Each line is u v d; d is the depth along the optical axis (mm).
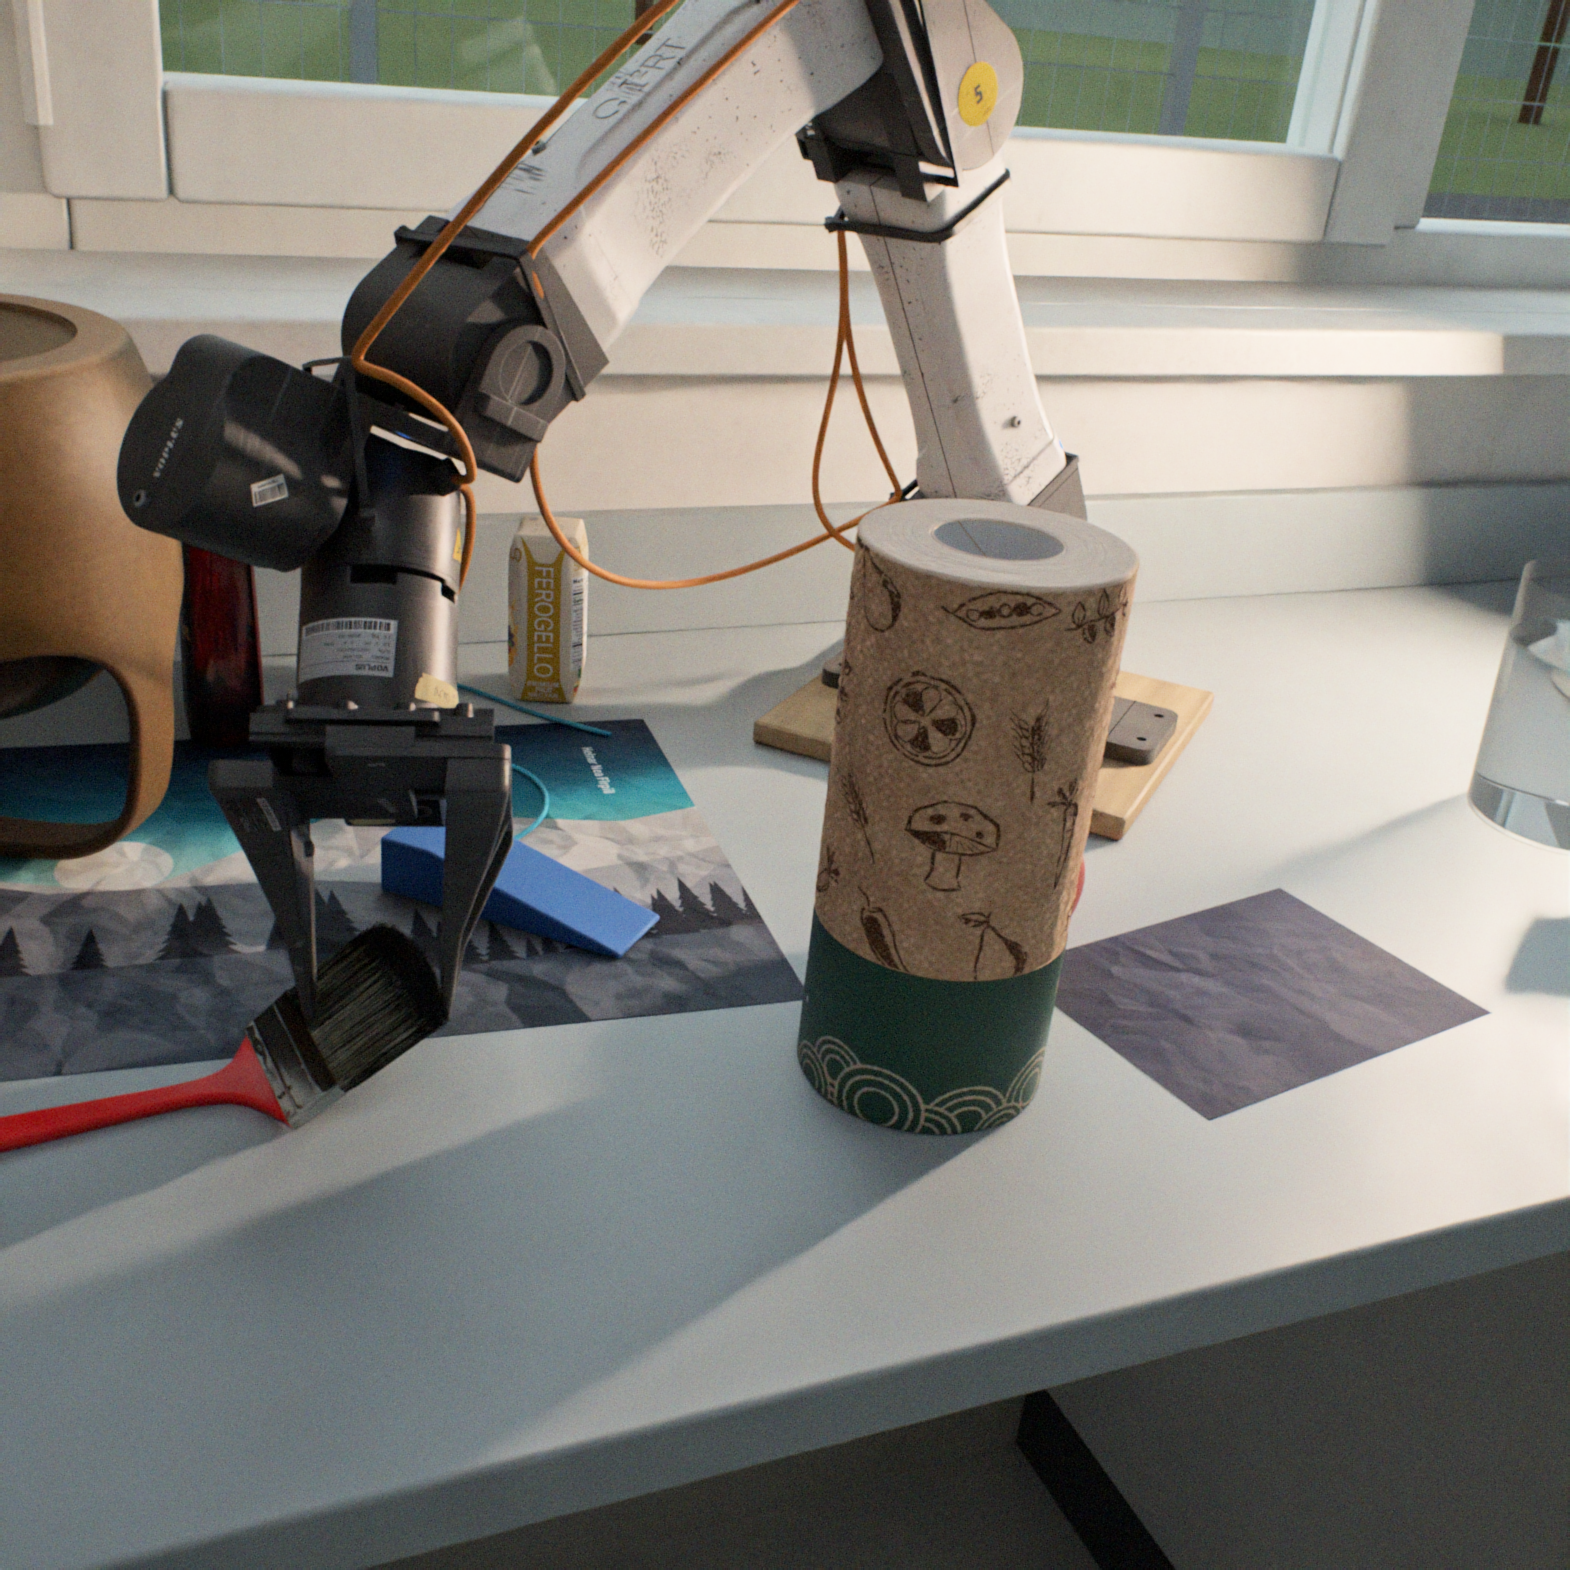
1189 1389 1397
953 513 617
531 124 1030
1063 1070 699
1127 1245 605
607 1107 649
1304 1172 652
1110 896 837
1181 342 1092
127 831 752
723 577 853
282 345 880
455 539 639
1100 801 901
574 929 745
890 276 806
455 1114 637
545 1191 602
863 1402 543
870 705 591
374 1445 495
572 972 731
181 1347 522
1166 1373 1425
